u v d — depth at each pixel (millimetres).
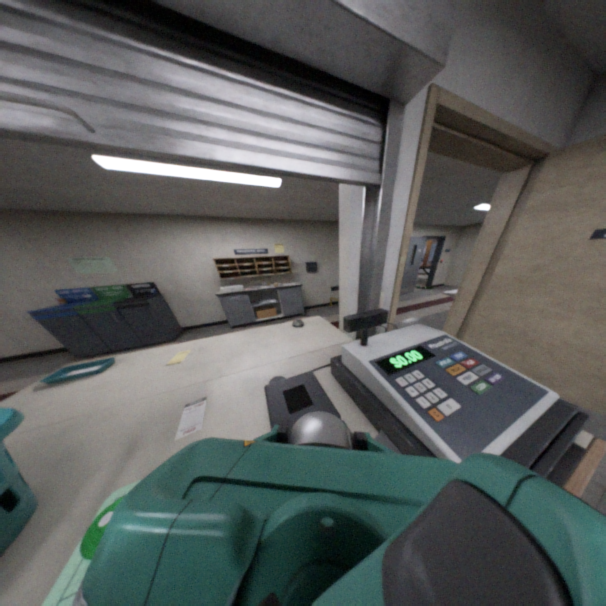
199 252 2475
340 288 809
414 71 321
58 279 2028
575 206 754
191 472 86
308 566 53
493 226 1023
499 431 269
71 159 1026
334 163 399
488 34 469
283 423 313
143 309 2148
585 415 319
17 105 221
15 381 1727
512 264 973
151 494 67
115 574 51
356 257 634
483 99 547
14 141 866
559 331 893
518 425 279
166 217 2175
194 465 91
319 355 693
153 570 51
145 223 2122
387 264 687
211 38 267
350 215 602
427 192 1939
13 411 263
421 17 270
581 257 777
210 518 57
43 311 1799
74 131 235
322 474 89
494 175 1602
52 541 249
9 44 204
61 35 212
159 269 2373
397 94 364
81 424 440
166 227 2216
